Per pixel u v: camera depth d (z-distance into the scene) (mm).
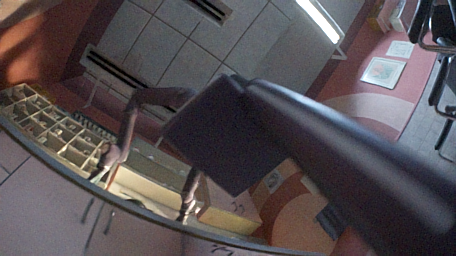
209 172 723
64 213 435
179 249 644
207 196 1616
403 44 1465
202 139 670
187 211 1069
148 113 2727
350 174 203
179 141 655
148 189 1364
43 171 482
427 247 80
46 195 426
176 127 636
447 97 873
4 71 742
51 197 437
